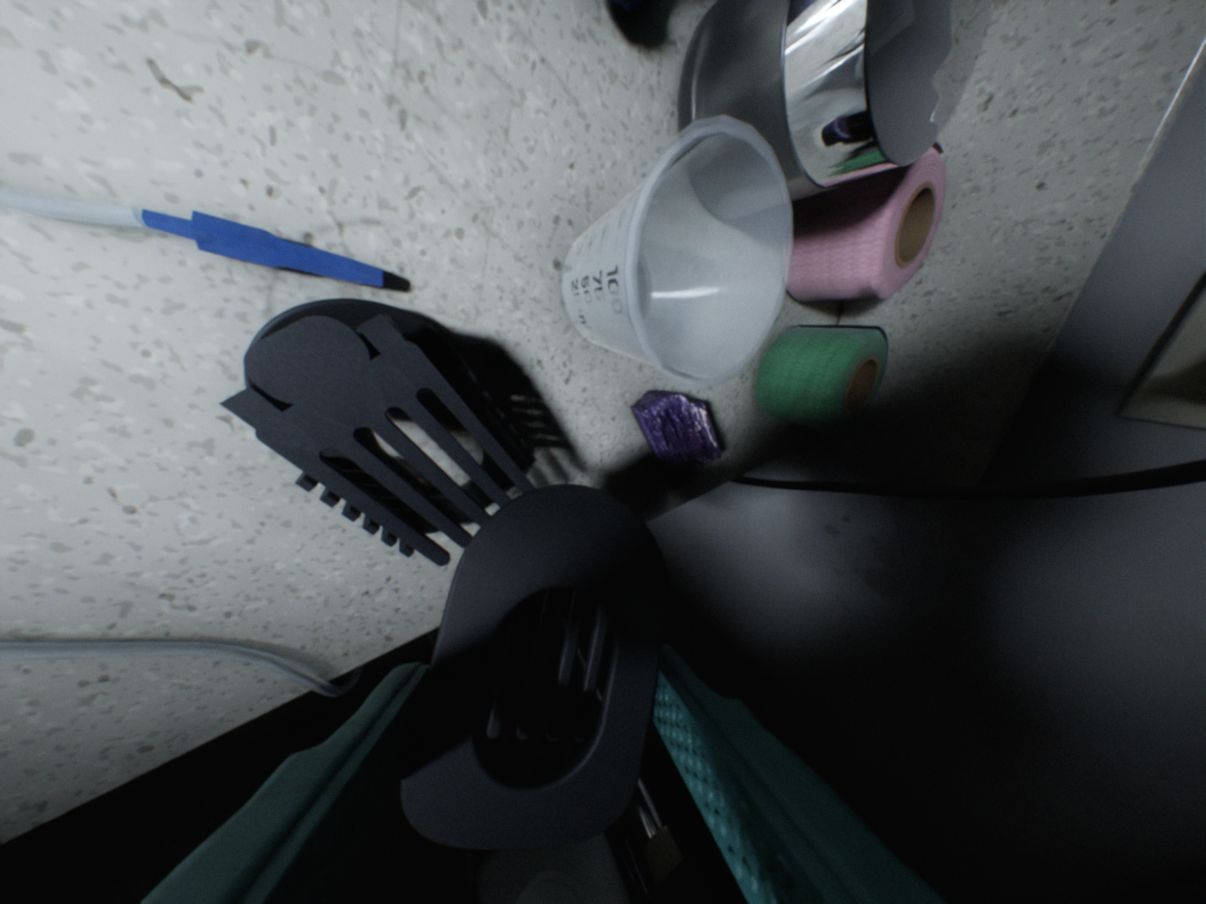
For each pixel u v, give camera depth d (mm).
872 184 138
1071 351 161
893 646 286
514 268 113
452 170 95
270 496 101
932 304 184
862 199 140
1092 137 130
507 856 189
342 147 83
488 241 106
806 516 324
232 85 72
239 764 1013
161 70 67
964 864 290
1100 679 186
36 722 92
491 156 99
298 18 73
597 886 176
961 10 86
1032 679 212
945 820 293
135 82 66
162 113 68
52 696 92
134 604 94
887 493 153
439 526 103
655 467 187
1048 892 240
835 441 255
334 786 50
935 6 81
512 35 92
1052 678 203
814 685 384
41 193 65
